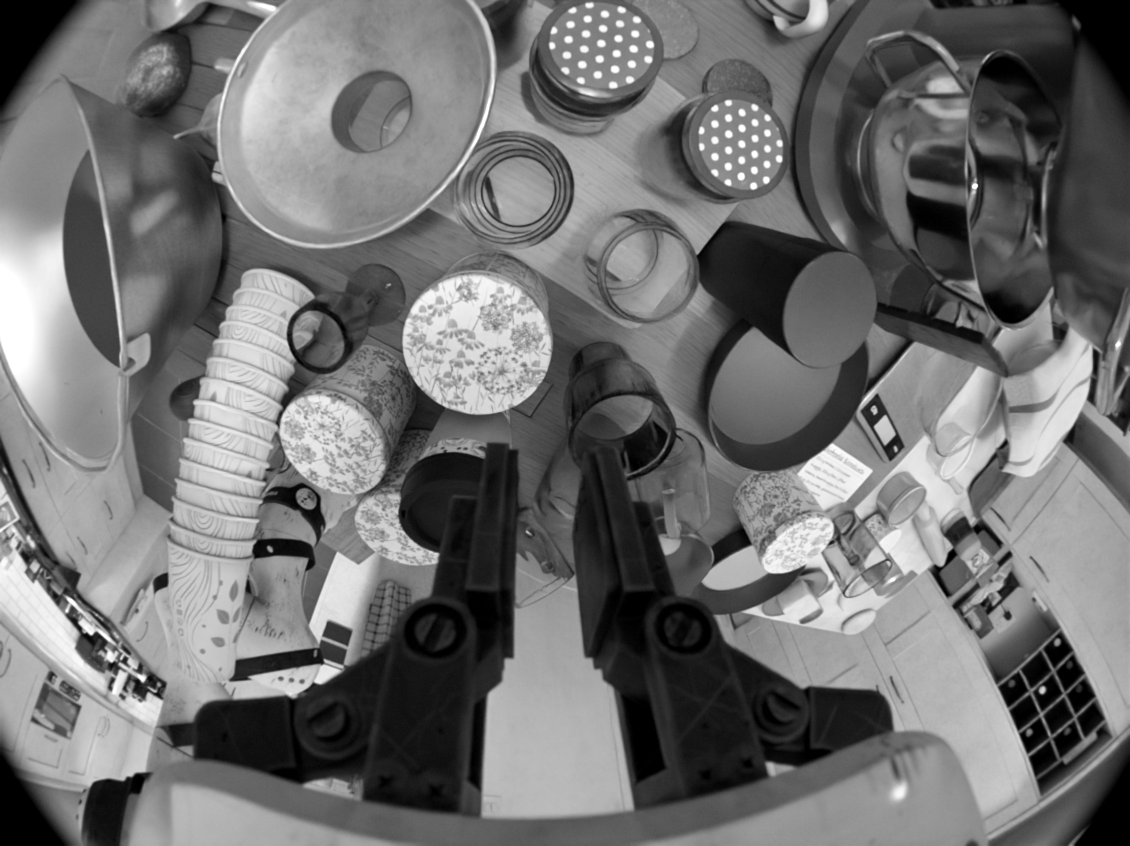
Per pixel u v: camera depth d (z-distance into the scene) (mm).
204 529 198
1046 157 67
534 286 277
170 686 222
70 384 175
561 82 143
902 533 619
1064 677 536
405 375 356
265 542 431
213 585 196
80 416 179
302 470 297
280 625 378
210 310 297
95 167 69
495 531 64
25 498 484
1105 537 524
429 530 278
